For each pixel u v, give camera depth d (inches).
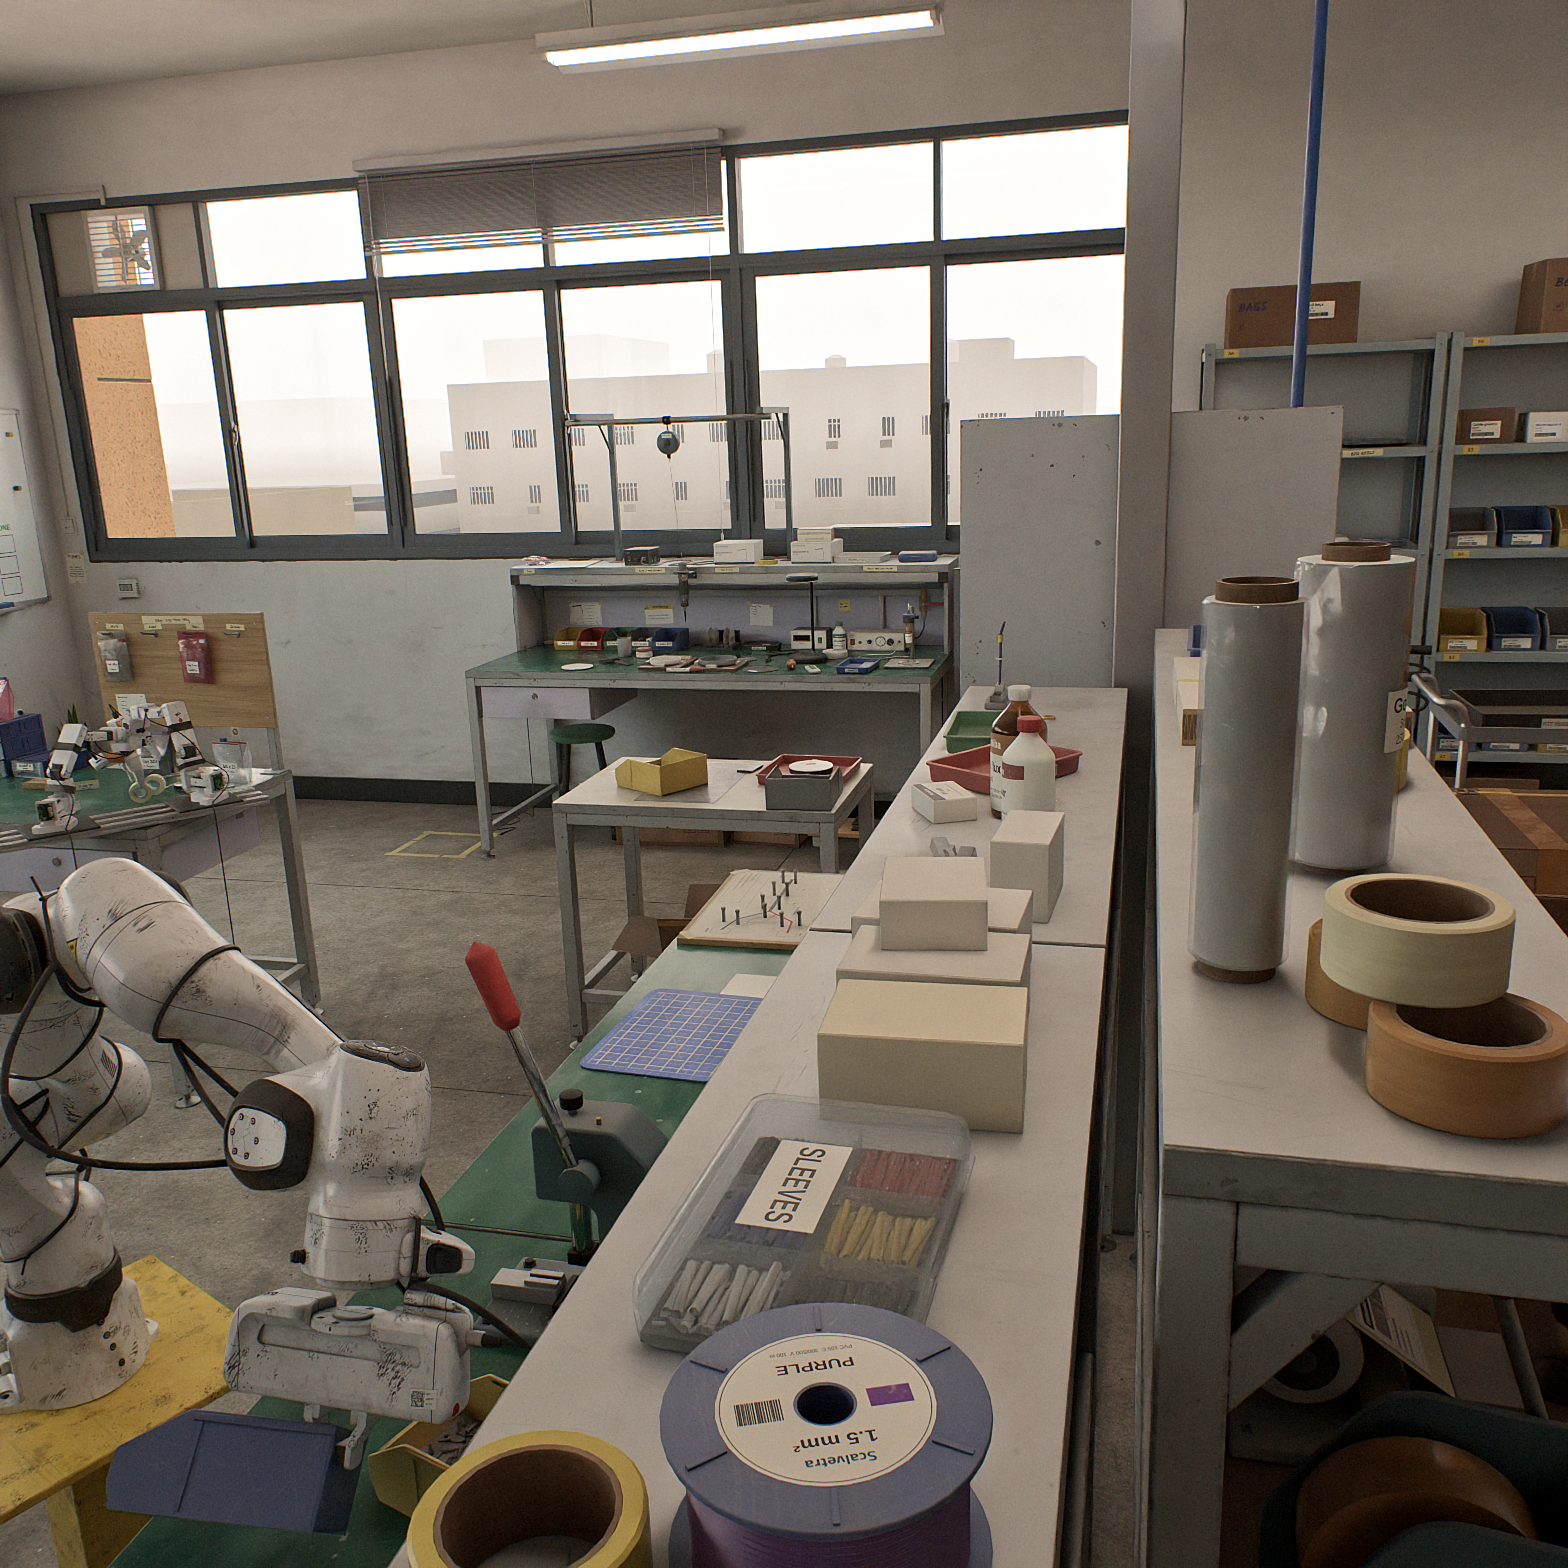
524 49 219.01
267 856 228.88
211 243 243.50
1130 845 106.64
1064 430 102.83
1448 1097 29.33
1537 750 193.79
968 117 205.56
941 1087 39.65
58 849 139.37
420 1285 42.83
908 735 232.20
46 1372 62.63
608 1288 33.10
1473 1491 35.51
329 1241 42.23
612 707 219.46
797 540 220.07
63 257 249.89
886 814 72.01
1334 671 43.72
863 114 209.05
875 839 67.77
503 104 222.02
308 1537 46.59
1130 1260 111.49
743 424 225.70
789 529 224.90
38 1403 62.74
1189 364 206.71
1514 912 31.70
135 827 136.18
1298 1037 34.27
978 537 106.40
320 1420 43.25
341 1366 42.65
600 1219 54.80
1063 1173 37.40
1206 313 204.37
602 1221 54.80
